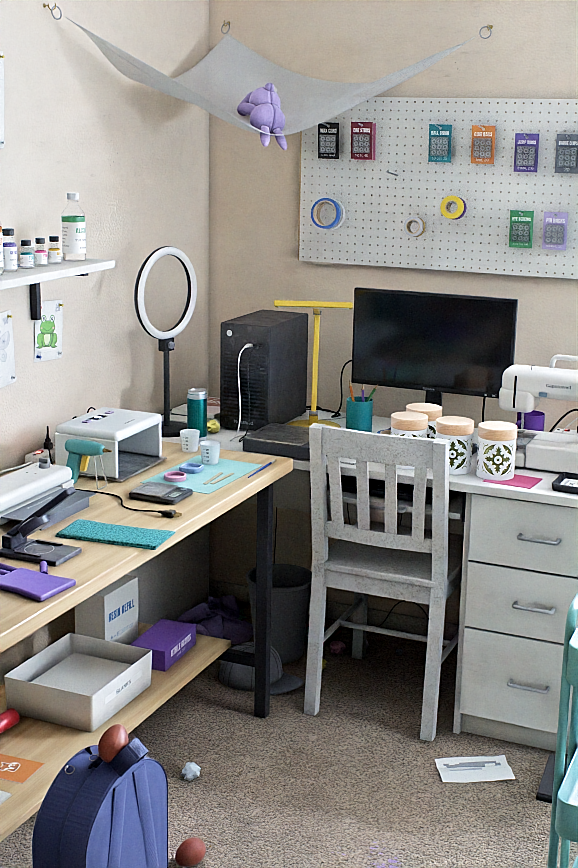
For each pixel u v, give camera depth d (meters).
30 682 3.102
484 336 3.677
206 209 4.132
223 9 3.972
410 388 3.807
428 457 3.275
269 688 3.577
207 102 3.450
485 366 3.696
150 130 3.742
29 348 3.299
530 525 3.267
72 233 3.191
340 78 3.867
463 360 3.719
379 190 3.870
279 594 3.836
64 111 3.322
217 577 4.451
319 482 3.432
